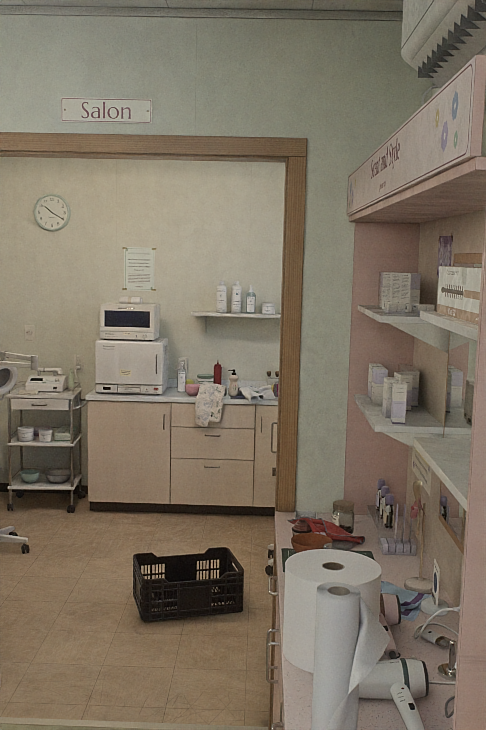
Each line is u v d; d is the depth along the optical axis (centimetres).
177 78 260.8
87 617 384.2
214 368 557.3
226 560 419.9
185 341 564.3
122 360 526.4
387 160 179.2
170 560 413.3
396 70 258.7
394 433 220.8
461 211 196.1
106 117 262.6
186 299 560.4
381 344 268.8
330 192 264.4
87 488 579.7
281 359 272.0
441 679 169.2
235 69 260.0
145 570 443.1
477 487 113.2
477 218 193.1
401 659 161.4
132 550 472.5
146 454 530.9
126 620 382.0
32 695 315.6
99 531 503.5
